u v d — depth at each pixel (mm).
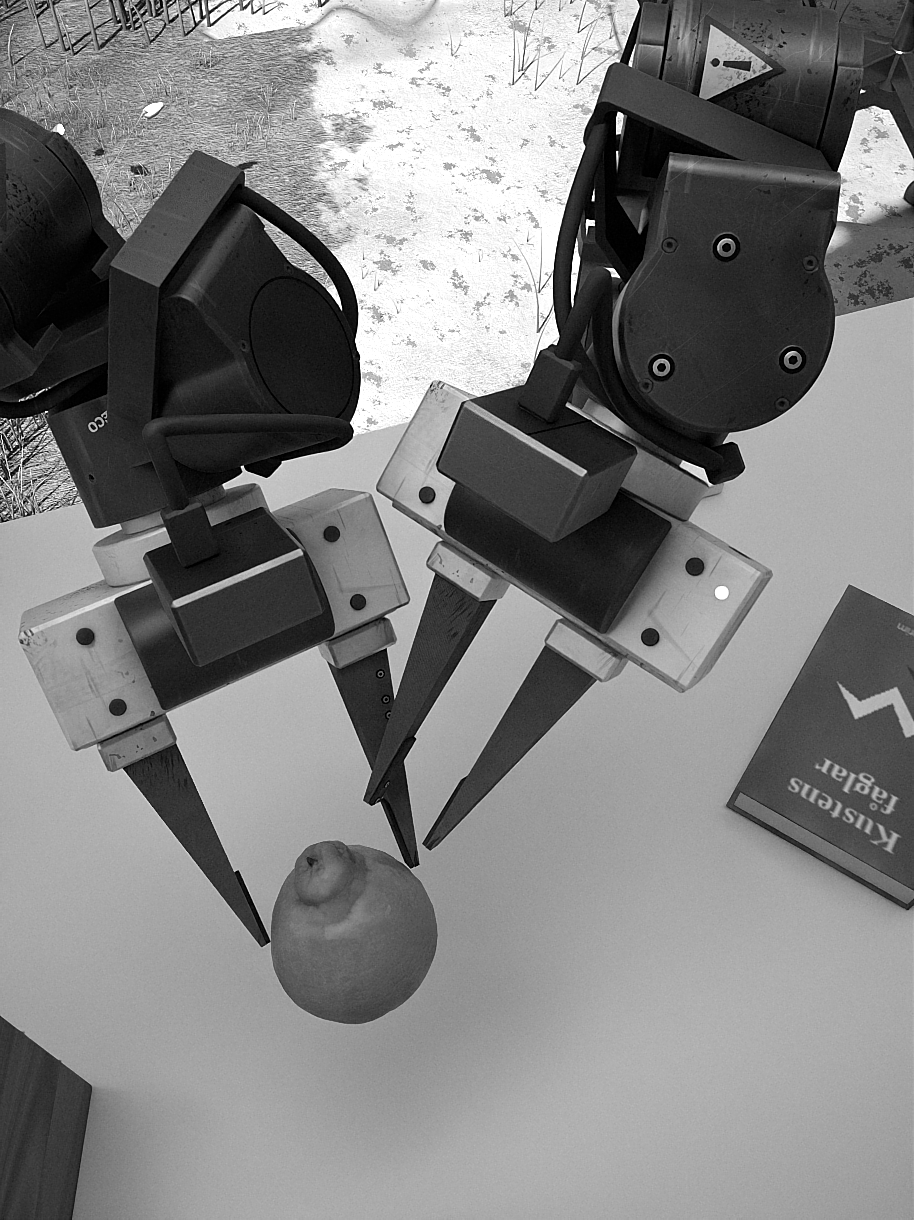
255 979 631
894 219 2264
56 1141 534
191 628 303
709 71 331
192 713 731
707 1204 570
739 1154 584
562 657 391
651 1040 617
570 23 2691
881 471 872
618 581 345
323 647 432
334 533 398
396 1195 569
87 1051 607
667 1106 597
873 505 851
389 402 1923
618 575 344
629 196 365
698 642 356
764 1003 630
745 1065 611
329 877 412
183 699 379
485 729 729
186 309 311
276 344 335
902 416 908
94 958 636
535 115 2454
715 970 641
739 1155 584
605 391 315
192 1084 598
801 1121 595
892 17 2746
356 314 379
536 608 787
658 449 371
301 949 414
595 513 310
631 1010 626
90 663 375
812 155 334
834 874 676
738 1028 622
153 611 366
